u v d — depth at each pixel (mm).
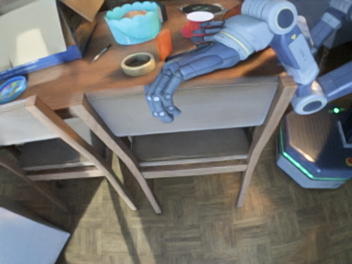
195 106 478
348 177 937
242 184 937
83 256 1018
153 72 658
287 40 332
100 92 445
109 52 767
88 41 832
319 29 685
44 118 495
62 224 1137
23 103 467
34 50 628
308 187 1092
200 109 492
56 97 646
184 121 541
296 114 1133
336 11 621
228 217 1094
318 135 1039
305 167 1000
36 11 547
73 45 712
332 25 650
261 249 968
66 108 614
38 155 883
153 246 1038
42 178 899
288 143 1038
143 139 877
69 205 1208
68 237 1087
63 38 619
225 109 498
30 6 532
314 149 994
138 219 1133
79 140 656
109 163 898
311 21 1415
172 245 1034
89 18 645
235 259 956
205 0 1033
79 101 423
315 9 1300
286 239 979
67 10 626
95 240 1073
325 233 956
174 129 577
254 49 325
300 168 1038
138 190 1235
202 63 303
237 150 805
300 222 1020
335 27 649
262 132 586
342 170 910
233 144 819
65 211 1170
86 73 702
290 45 342
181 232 1072
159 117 371
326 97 492
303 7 1379
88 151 710
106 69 699
